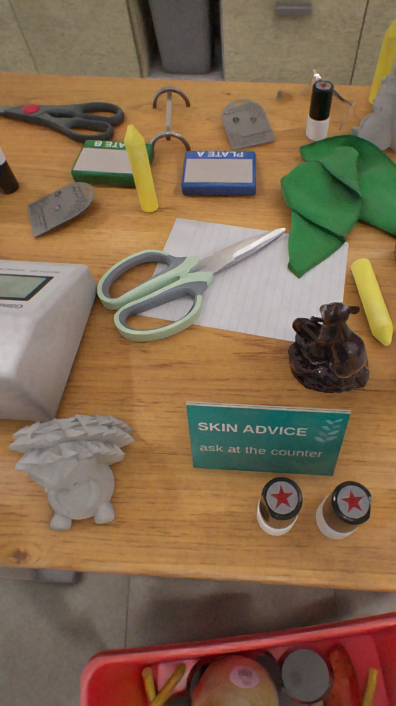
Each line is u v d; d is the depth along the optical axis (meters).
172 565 0.267
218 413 0.258
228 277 0.391
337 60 1.698
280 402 0.326
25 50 1.742
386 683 0.821
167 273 0.377
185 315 0.356
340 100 0.511
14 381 0.258
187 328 0.362
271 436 0.271
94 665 0.604
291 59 1.704
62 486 0.246
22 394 0.272
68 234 0.420
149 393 0.330
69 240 0.416
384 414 0.321
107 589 0.913
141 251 0.391
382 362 0.344
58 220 0.416
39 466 0.242
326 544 0.274
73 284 0.327
